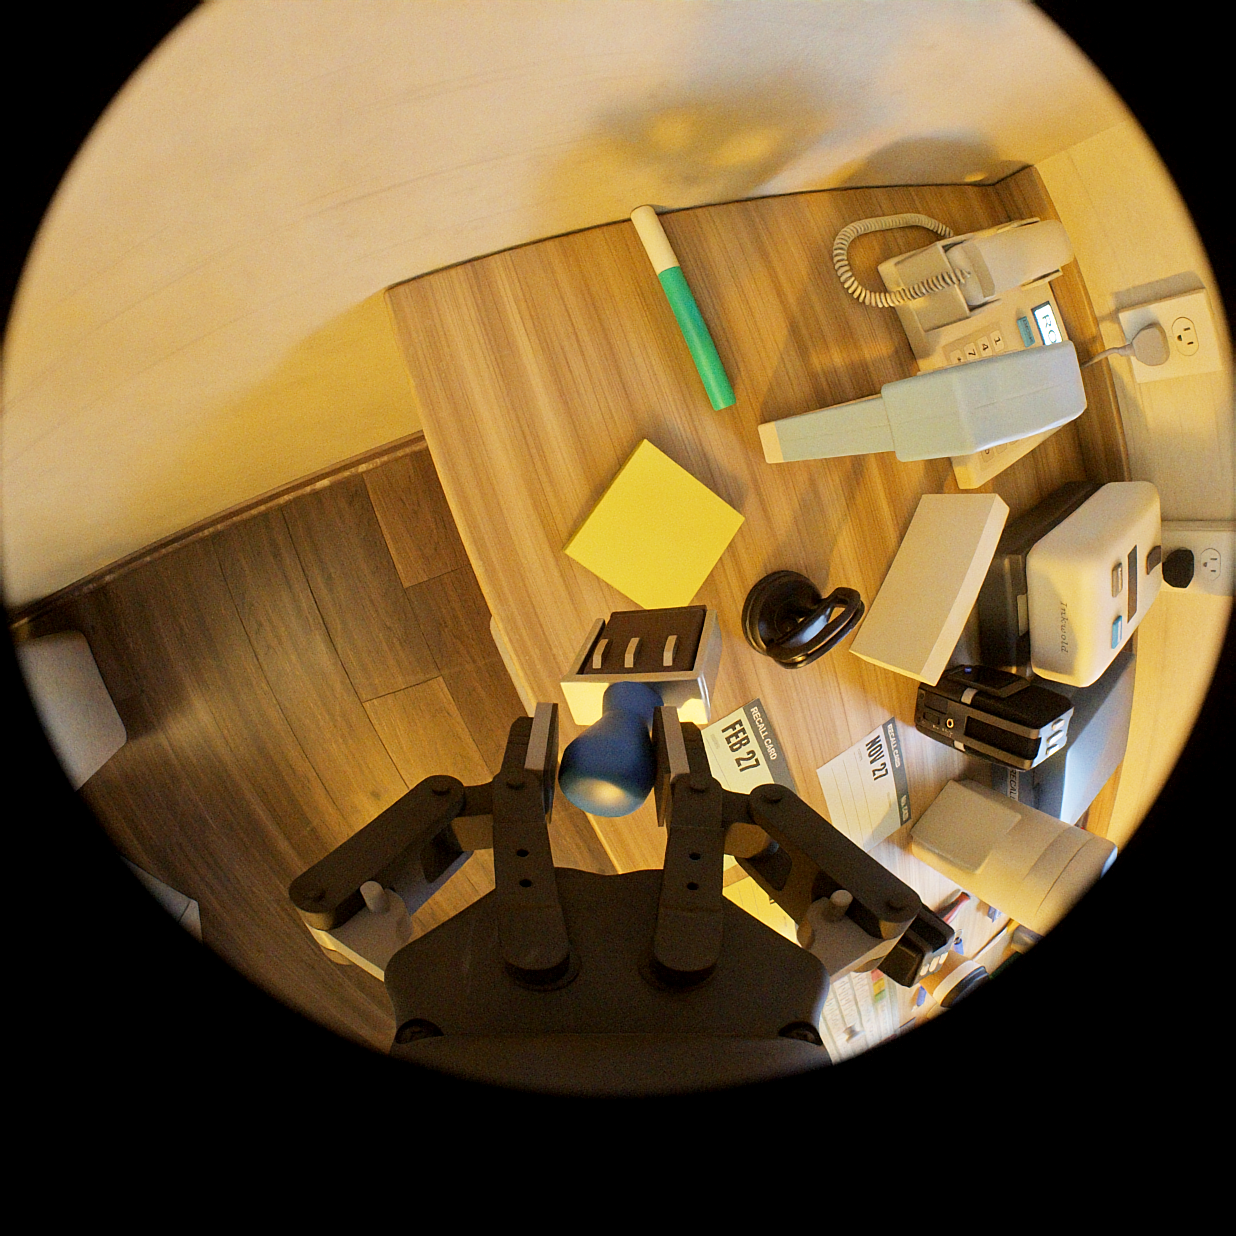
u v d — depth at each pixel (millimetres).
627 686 181
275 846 887
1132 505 307
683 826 109
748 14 148
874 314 378
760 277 355
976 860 299
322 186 175
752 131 254
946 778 392
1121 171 287
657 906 89
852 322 372
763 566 348
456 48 131
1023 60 179
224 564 912
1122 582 281
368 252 249
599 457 325
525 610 312
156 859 775
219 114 105
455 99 159
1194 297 252
